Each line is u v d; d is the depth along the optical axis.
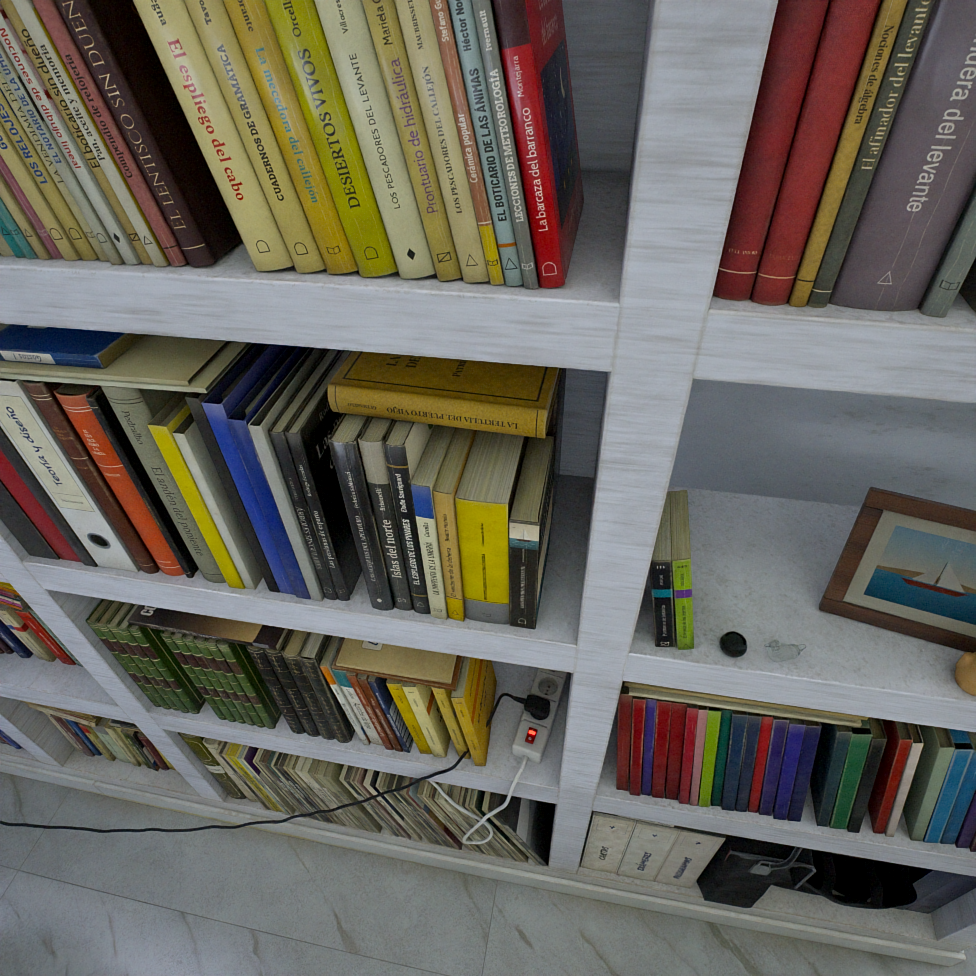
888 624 0.783
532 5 0.387
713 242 0.423
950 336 0.436
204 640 1.001
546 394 0.630
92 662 1.104
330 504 0.745
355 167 0.449
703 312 0.458
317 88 0.416
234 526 0.790
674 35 0.350
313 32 0.395
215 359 0.660
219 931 1.448
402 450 0.631
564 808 1.155
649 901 1.416
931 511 0.703
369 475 0.665
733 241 0.439
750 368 0.482
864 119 0.371
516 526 0.677
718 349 0.476
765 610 0.817
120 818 1.636
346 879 1.525
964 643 0.756
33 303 0.569
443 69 0.397
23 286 0.558
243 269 0.526
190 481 0.721
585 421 0.941
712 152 0.386
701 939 1.419
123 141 0.467
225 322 0.544
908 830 1.030
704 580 0.855
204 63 0.419
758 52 0.348
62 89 0.444
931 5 0.332
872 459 1.314
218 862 1.557
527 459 0.744
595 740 0.947
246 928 1.452
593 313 0.475
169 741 1.311
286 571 0.810
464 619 0.816
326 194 0.467
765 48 0.346
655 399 0.516
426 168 0.442
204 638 1.003
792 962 1.382
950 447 1.259
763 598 0.831
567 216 0.505
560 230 0.468
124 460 0.725
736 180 0.395
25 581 0.943
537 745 1.119
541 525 0.688
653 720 0.906
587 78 0.642
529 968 1.387
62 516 0.824
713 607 0.823
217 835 1.603
